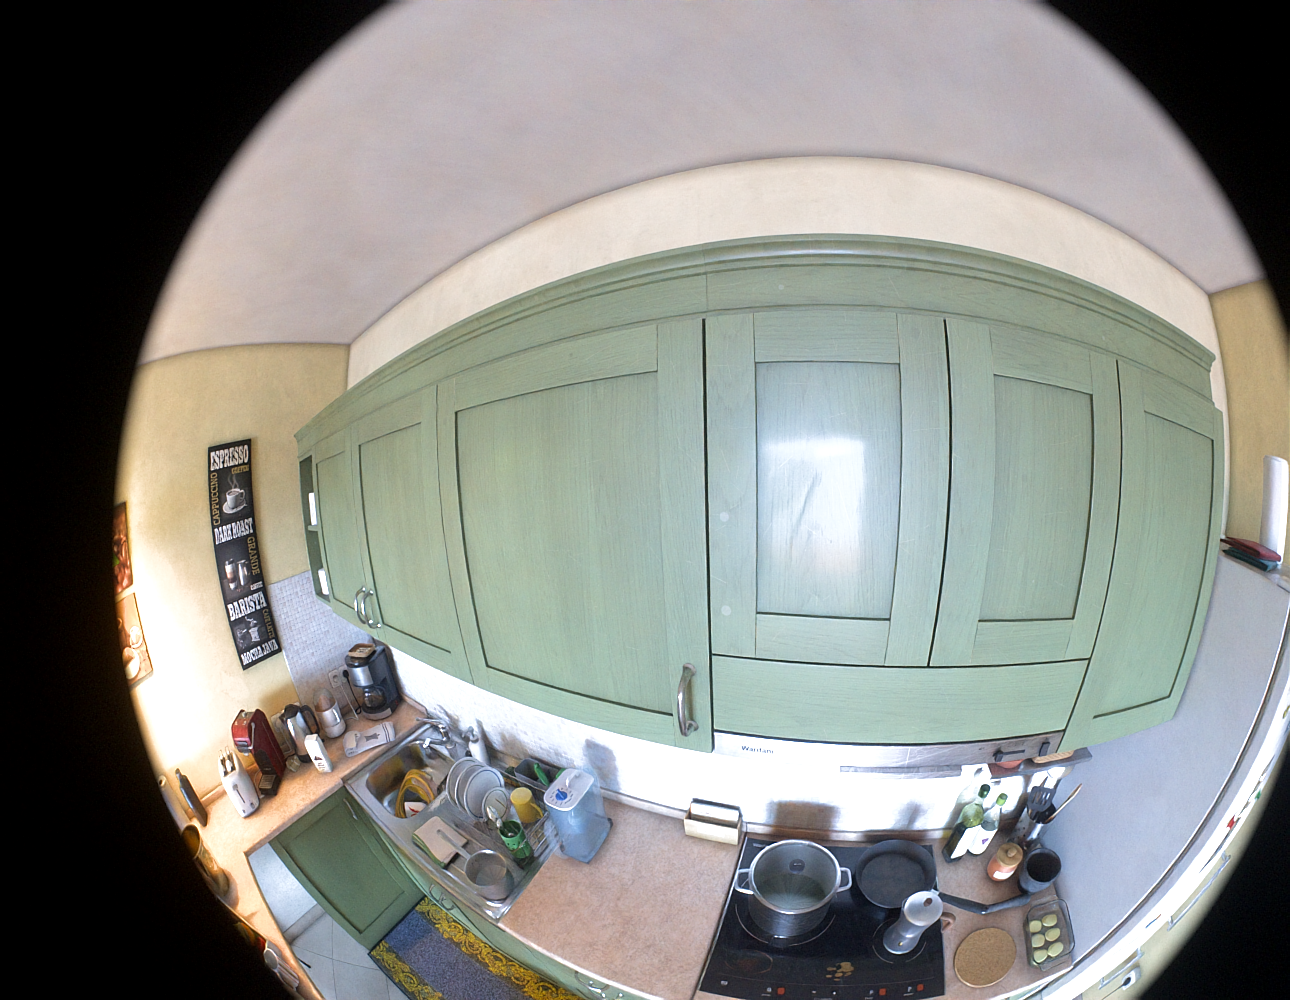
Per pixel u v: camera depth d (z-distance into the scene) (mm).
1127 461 316
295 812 533
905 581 444
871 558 458
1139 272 395
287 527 964
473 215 695
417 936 776
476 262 899
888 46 229
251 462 720
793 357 428
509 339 542
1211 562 254
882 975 464
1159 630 328
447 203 594
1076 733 398
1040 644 403
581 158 594
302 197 219
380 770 1035
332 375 1114
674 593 527
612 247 792
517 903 664
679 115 493
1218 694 184
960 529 414
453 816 867
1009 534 402
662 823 1043
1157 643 332
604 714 609
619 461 519
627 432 508
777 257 416
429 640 740
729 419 463
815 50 285
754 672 522
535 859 868
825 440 446
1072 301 309
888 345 396
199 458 393
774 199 676
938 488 413
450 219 669
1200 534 269
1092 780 552
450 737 1285
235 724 452
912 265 374
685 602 525
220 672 480
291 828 477
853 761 508
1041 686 412
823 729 512
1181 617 304
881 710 484
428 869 679
